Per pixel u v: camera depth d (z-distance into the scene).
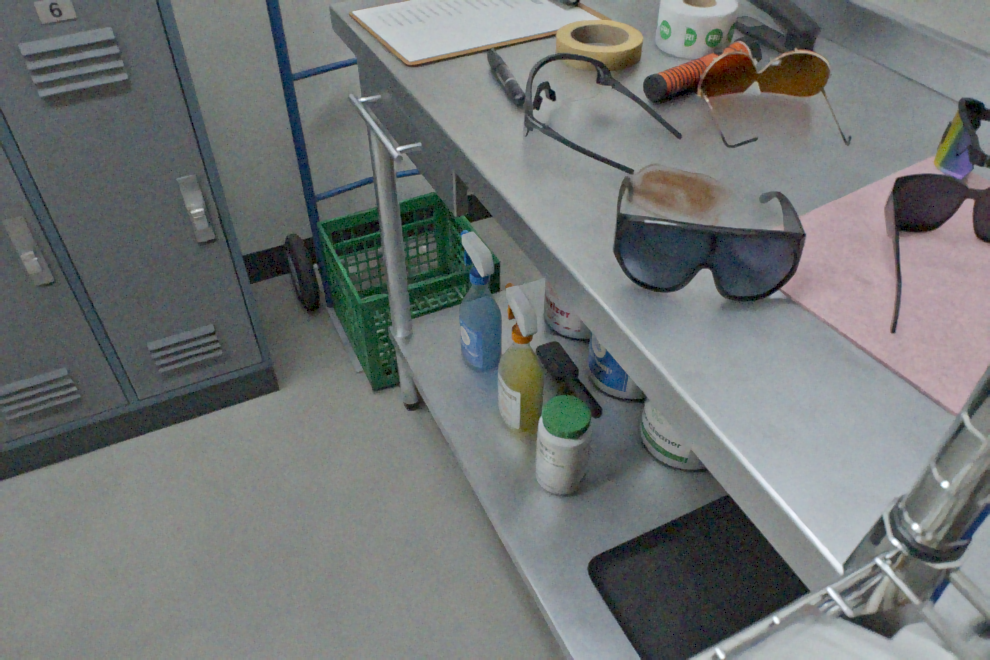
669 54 0.956
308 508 1.499
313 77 1.753
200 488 1.536
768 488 0.458
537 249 0.670
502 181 0.726
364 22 1.037
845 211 0.678
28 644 1.285
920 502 0.248
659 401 0.549
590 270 0.621
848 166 0.745
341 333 1.876
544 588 1.112
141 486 1.540
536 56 0.952
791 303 0.587
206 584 1.375
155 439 1.633
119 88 1.161
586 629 1.063
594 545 1.165
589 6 1.090
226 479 1.553
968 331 0.556
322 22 1.682
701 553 1.149
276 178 1.874
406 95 0.888
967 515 0.236
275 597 1.356
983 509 0.234
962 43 0.837
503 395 1.301
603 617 1.077
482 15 1.052
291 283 2.037
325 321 1.920
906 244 0.639
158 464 1.582
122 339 1.447
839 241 0.643
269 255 2.006
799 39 0.927
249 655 1.275
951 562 0.254
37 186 1.198
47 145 1.165
